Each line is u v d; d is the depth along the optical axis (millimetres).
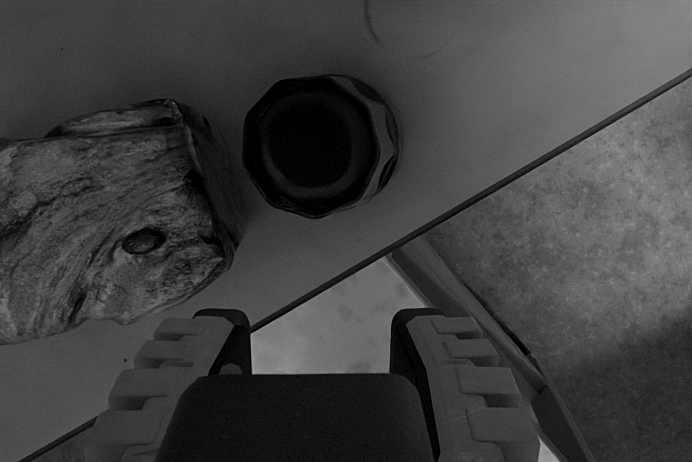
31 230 292
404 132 407
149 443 103
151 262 305
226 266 333
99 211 295
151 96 419
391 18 396
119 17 412
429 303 590
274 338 567
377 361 561
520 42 391
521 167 404
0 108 430
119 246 299
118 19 412
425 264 908
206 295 440
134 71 417
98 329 452
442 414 112
